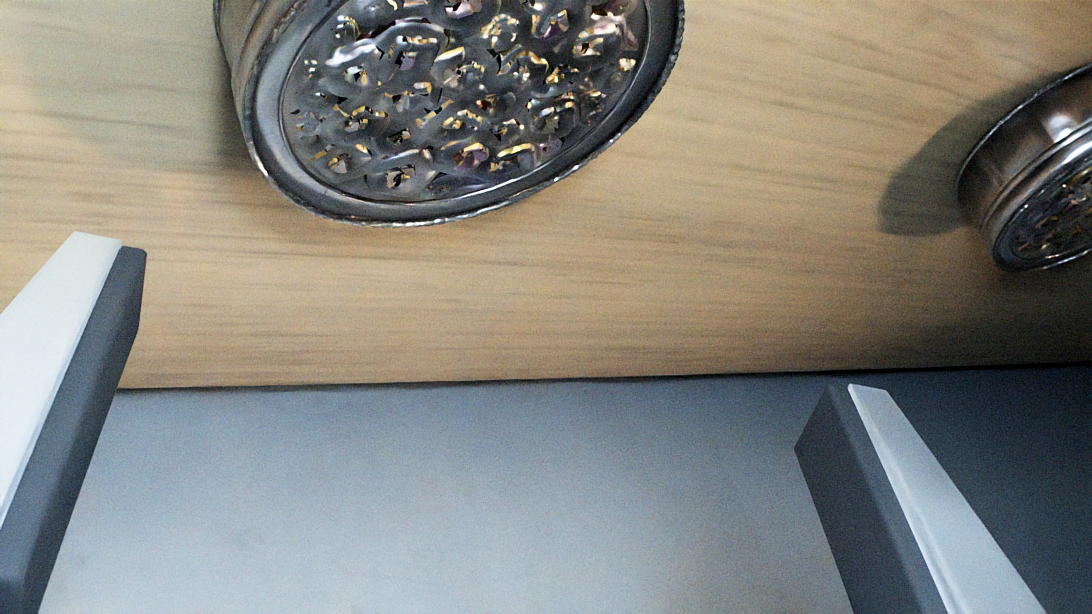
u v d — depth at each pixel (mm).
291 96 125
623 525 265
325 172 137
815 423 93
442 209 154
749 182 211
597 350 252
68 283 75
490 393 267
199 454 217
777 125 198
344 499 229
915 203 244
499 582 237
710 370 285
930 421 361
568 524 256
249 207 167
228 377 207
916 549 78
